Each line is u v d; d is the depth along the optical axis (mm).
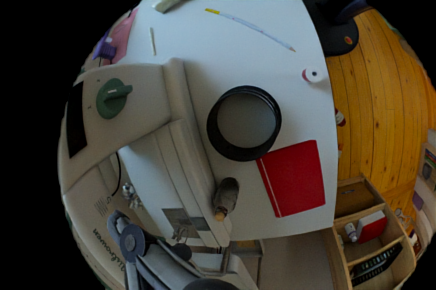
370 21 555
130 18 160
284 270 878
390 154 1035
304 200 344
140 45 221
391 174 1108
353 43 546
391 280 387
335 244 687
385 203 746
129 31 190
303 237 1104
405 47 462
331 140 290
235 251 890
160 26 205
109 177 360
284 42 219
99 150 98
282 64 243
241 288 541
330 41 571
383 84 816
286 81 255
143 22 188
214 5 190
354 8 261
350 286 404
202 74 258
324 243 947
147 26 198
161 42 225
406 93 781
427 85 587
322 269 794
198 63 249
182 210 284
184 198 276
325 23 523
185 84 245
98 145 97
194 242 323
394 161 1055
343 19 428
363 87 865
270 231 393
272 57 239
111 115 107
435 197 591
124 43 207
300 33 213
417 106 788
